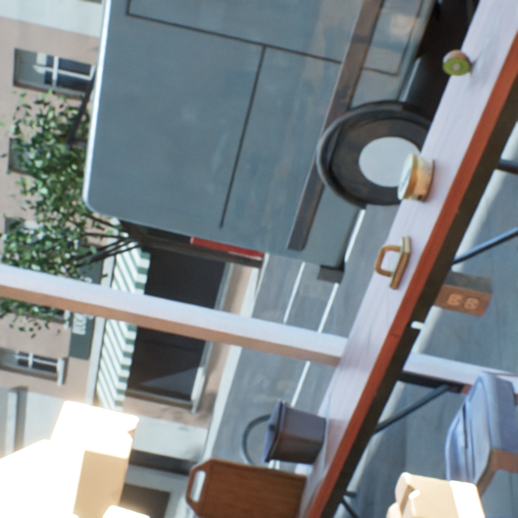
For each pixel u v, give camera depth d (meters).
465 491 0.210
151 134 7.290
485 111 1.954
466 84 2.136
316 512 2.886
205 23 6.653
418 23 6.499
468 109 2.071
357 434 2.708
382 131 7.052
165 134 7.278
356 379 2.633
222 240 7.892
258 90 6.956
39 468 0.185
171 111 7.141
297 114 7.054
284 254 7.923
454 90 2.236
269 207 7.627
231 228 7.802
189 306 3.019
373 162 7.221
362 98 6.915
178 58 6.850
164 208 7.736
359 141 7.127
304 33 6.630
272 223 7.728
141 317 2.971
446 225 2.150
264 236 7.822
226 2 6.537
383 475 6.932
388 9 6.455
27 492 0.177
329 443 2.818
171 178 7.537
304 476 3.050
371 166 7.246
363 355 2.611
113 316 2.980
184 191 7.607
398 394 7.025
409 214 2.427
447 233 2.223
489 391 2.601
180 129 7.236
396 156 7.167
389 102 6.896
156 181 7.570
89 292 2.982
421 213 2.298
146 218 7.820
